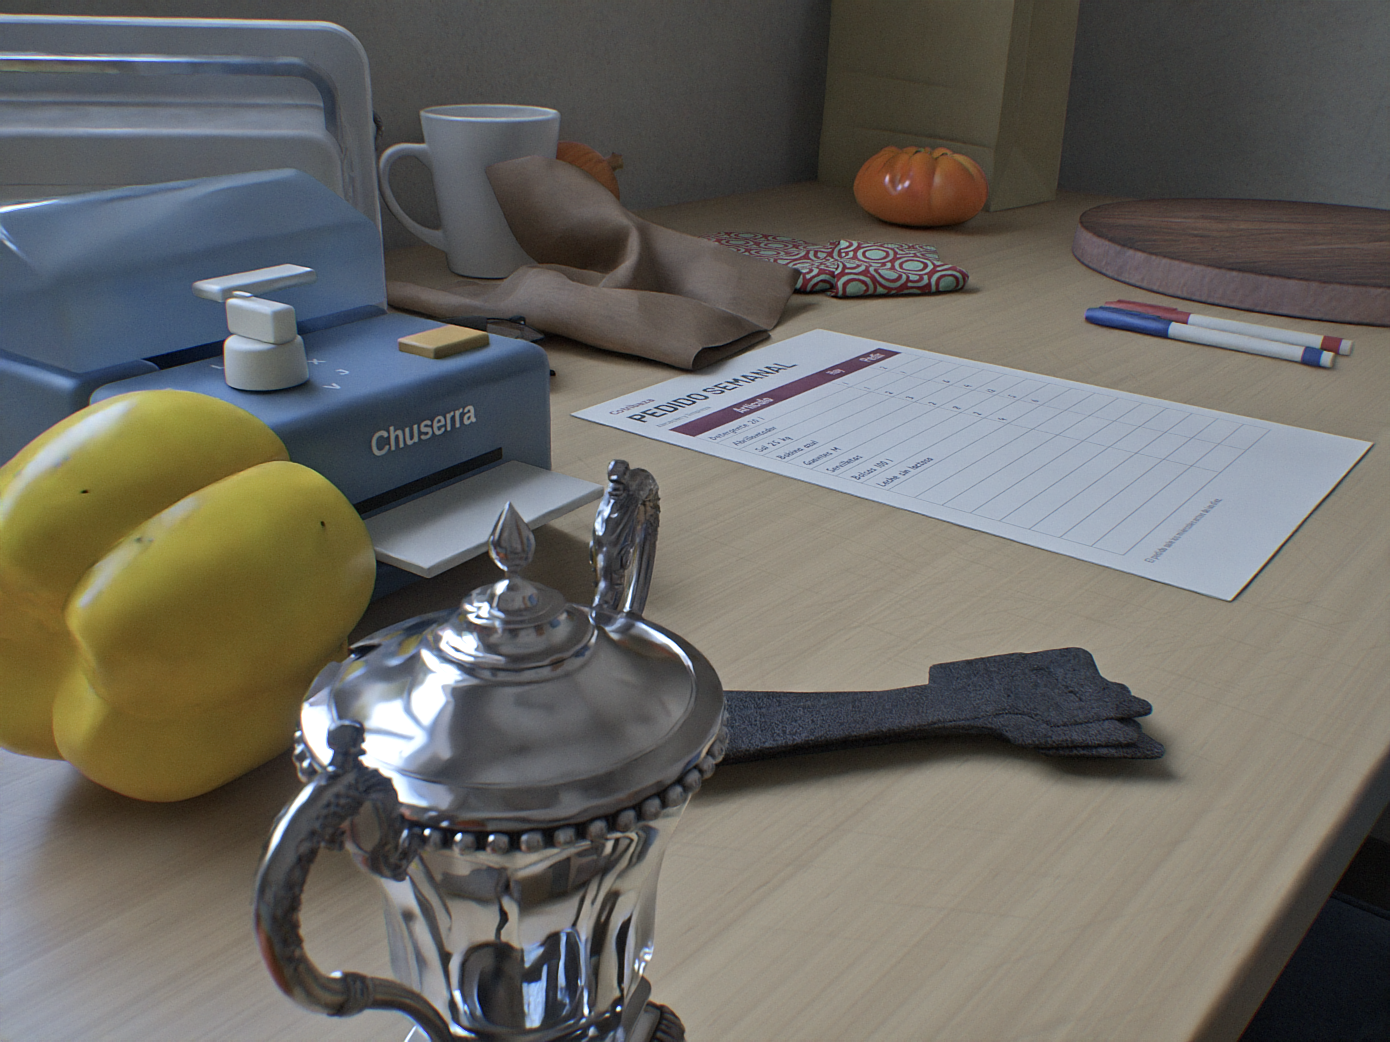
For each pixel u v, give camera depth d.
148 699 0.286
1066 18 1.145
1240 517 0.507
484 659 0.183
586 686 0.185
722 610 0.424
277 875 0.137
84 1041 0.249
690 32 1.159
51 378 0.404
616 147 1.127
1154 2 1.348
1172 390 0.665
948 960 0.276
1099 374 0.689
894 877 0.301
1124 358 0.719
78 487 0.288
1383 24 1.223
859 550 0.471
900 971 0.273
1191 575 0.456
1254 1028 0.644
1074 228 1.088
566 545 0.468
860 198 1.065
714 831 0.315
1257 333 0.756
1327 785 0.341
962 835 0.316
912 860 0.307
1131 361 0.714
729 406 0.618
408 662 0.190
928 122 1.173
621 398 0.624
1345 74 1.255
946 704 0.354
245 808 0.318
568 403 0.618
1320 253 0.882
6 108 0.614
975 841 0.314
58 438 0.297
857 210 1.141
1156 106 1.376
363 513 0.396
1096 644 0.409
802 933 0.283
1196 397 0.655
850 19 1.207
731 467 0.545
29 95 0.621
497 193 0.808
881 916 0.289
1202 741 0.359
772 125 1.282
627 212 0.812
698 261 0.794
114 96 0.627
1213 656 0.404
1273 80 1.297
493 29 0.994
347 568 0.316
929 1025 0.259
